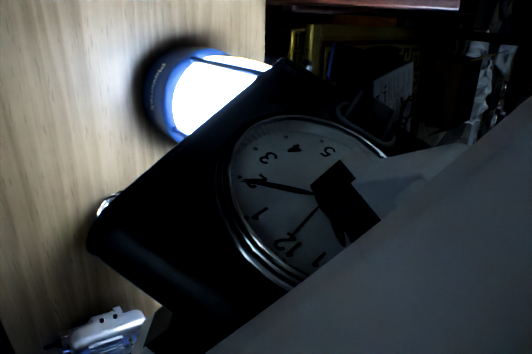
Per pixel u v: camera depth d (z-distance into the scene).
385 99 0.894
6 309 0.317
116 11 0.300
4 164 0.280
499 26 2.755
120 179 0.357
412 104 0.927
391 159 0.067
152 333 0.087
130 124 0.345
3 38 0.251
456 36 1.960
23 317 0.330
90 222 0.349
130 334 0.333
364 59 0.780
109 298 0.392
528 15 1.673
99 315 0.378
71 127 0.308
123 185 0.361
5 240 0.298
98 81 0.310
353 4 0.385
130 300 0.413
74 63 0.291
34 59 0.270
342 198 0.074
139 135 0.355
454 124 2.212
